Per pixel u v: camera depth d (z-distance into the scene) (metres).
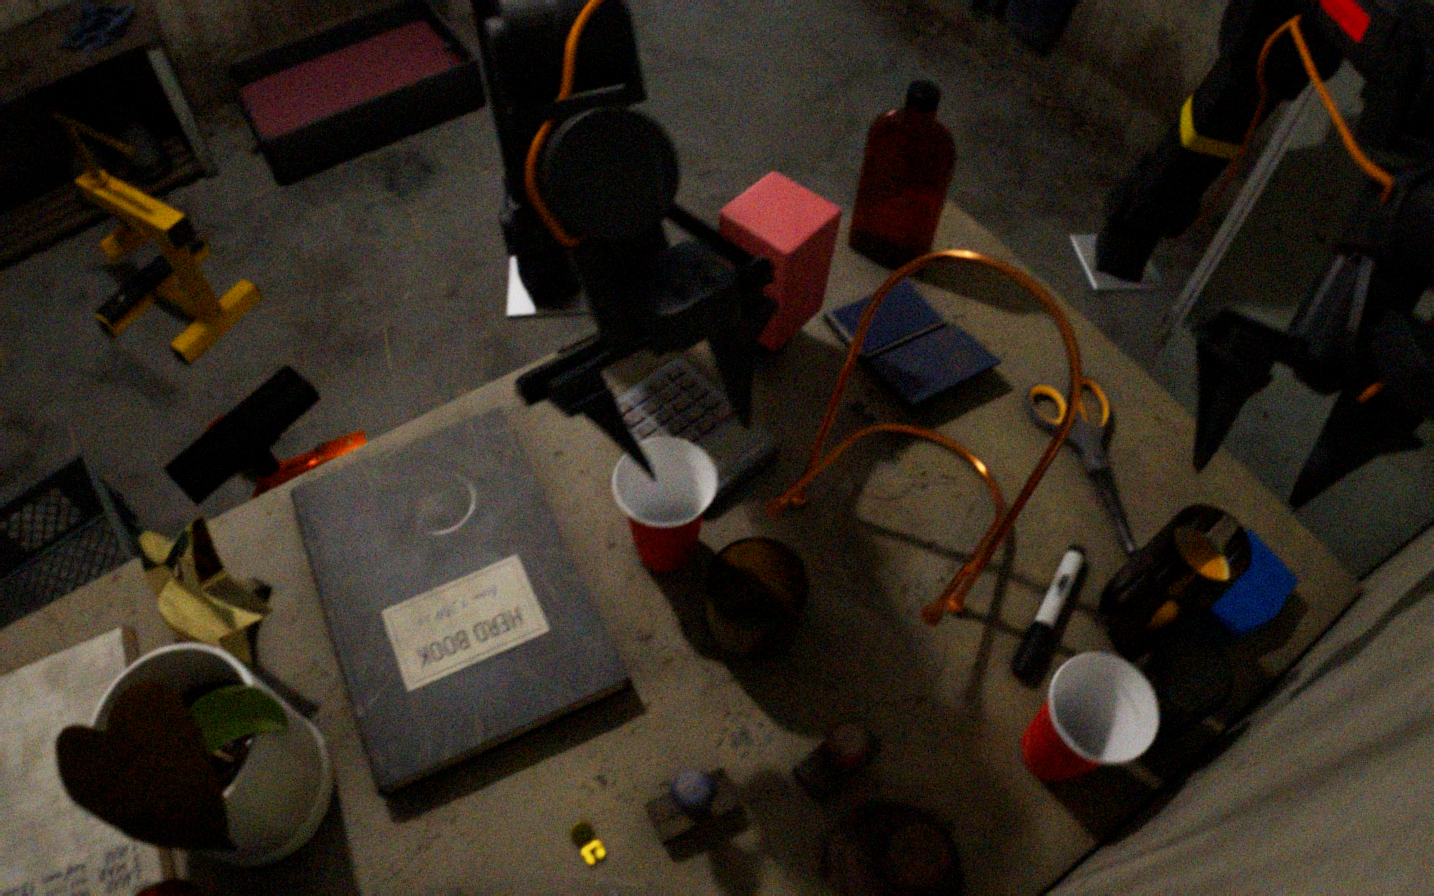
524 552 0.730
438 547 0.733
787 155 2.230
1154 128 2.171
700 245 0.441
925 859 0.545
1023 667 0.683
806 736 0.674
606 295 0.455
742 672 0.703
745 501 0.791
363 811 0.641
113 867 0.605
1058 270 2.003
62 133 2.067
